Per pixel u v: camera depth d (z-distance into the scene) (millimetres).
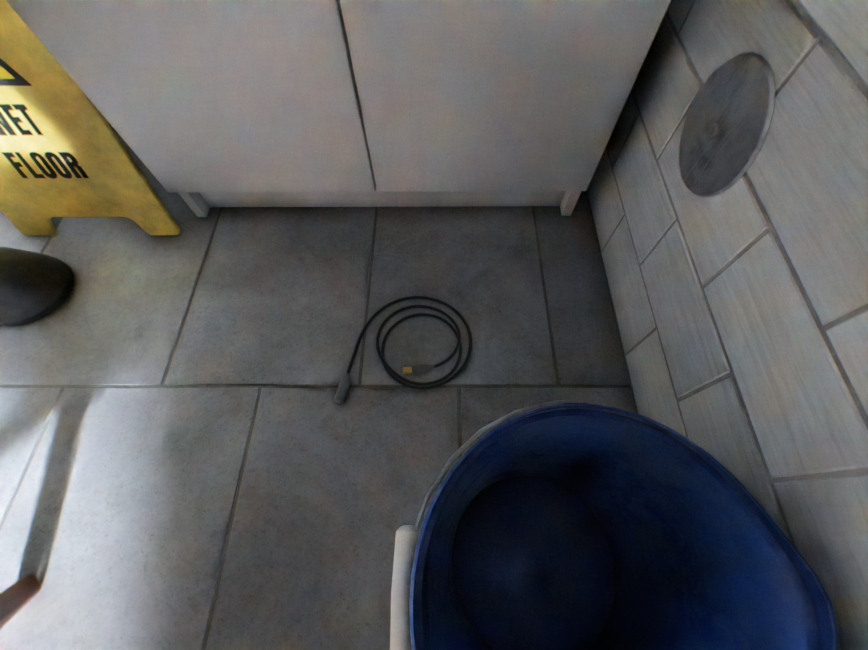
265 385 591
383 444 550
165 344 622
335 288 667
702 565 342
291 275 680
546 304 651
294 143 571
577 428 352
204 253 703
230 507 515
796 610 266
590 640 446
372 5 416
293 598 469
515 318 639
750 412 358
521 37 444
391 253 700
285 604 467
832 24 283
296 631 455
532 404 574
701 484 317
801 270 307
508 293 660
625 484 407
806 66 303
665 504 369
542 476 519
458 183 639
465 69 476
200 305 654
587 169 612
